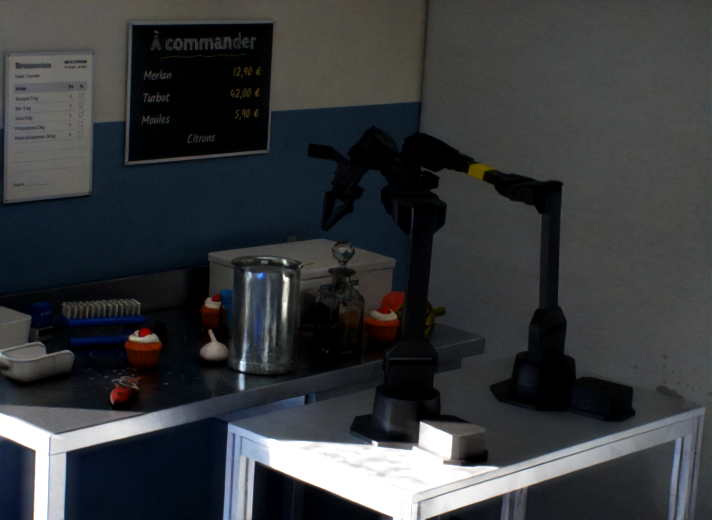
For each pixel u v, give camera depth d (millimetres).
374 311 3699
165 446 3988
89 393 3212
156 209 3826
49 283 3650
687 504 3540
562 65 4075
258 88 3970
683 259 3897
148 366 3395
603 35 3983
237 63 3908
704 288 3867
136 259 3812
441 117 4361
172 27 3748
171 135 3805
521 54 4157
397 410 3146
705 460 3918
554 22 4077
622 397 3383
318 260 3873
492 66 4225
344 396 3425
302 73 4077
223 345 3469
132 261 3805
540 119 4139
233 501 3225
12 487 3686
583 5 4013
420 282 3138
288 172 4107
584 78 4034
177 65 3779
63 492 3061
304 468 3076
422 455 3093
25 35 3485
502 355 4306
